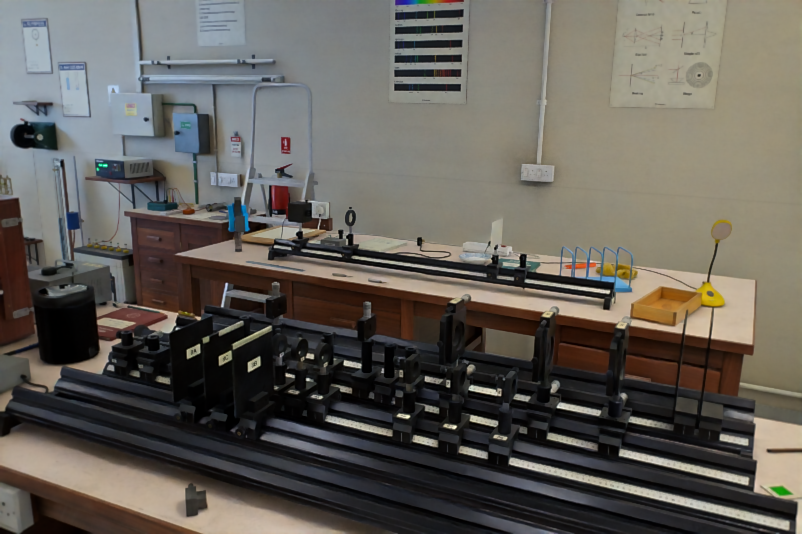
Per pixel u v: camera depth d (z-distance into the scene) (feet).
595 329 7.536
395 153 13.678
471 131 12.849
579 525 3.613
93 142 17.602
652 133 11.401
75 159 18.050
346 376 5.199
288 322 6.397
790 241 10.800
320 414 4.669
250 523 3.835
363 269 9.583
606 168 11.860
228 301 13.659
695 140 11.124
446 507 3.541
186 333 4.558
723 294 8.632
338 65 13.856
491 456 4.187
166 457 4.228
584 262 10.176
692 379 7.185
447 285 8.830
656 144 11.408
